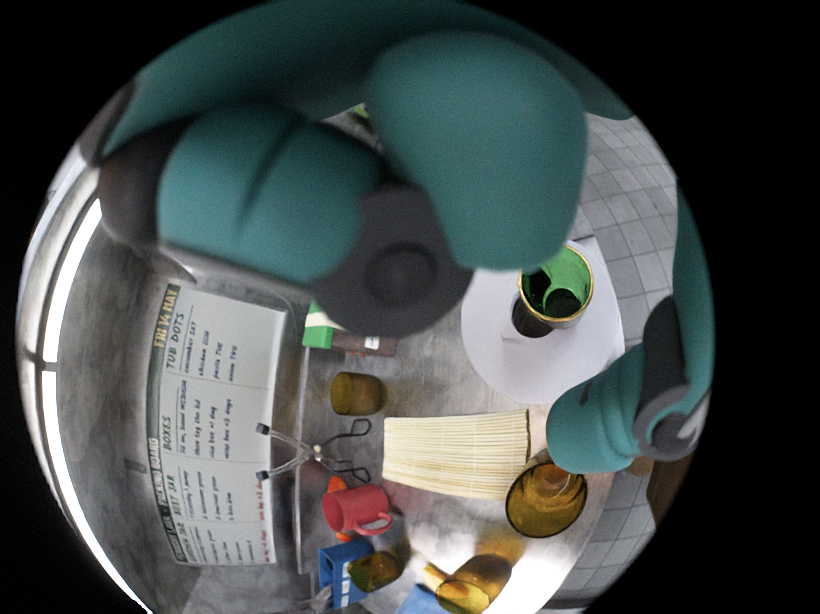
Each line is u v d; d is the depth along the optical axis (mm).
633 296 426
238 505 321
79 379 91
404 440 325
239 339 397
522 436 186
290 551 359
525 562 108
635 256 389
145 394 254
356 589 249
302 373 484
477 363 177
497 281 173
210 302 366
